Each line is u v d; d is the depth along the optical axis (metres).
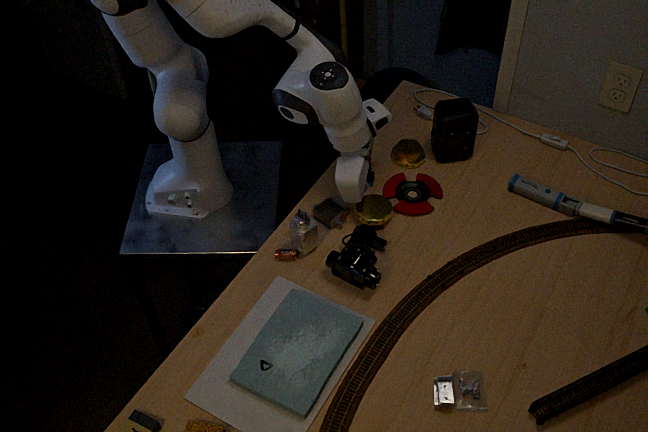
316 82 1.200
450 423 1.085
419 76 2.948
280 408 1.112
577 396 1.070
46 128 3.291
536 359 1.157
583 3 1.324
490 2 2.549
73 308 2.541
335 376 1.148
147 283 2.611
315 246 1.335
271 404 1.117
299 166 3.026
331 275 1.302
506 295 1.252
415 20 2.802
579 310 1.221
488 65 2.751
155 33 1.321
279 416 1.102
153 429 1.072
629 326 1.192
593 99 1.455
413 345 1.188
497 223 1.375
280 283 1.289
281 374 1.134
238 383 1.133
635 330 1.186
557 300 1.239
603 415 1.079
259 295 1.277
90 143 3.197
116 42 3.095
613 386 1.106
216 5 1.160
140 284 1.686
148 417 1.086
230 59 3.003
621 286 1.253
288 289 1.278
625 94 1.397
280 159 1.799
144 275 2.638
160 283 2.608
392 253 1.333
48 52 3.438
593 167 1.475
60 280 2.636
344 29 2.647
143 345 2.418
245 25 1.215
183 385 1.152
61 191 2.981
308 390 1.112
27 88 3.530
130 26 1.291
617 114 1.446
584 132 1.524
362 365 1.159
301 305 1.229
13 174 3.072
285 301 1.237
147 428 1.072
